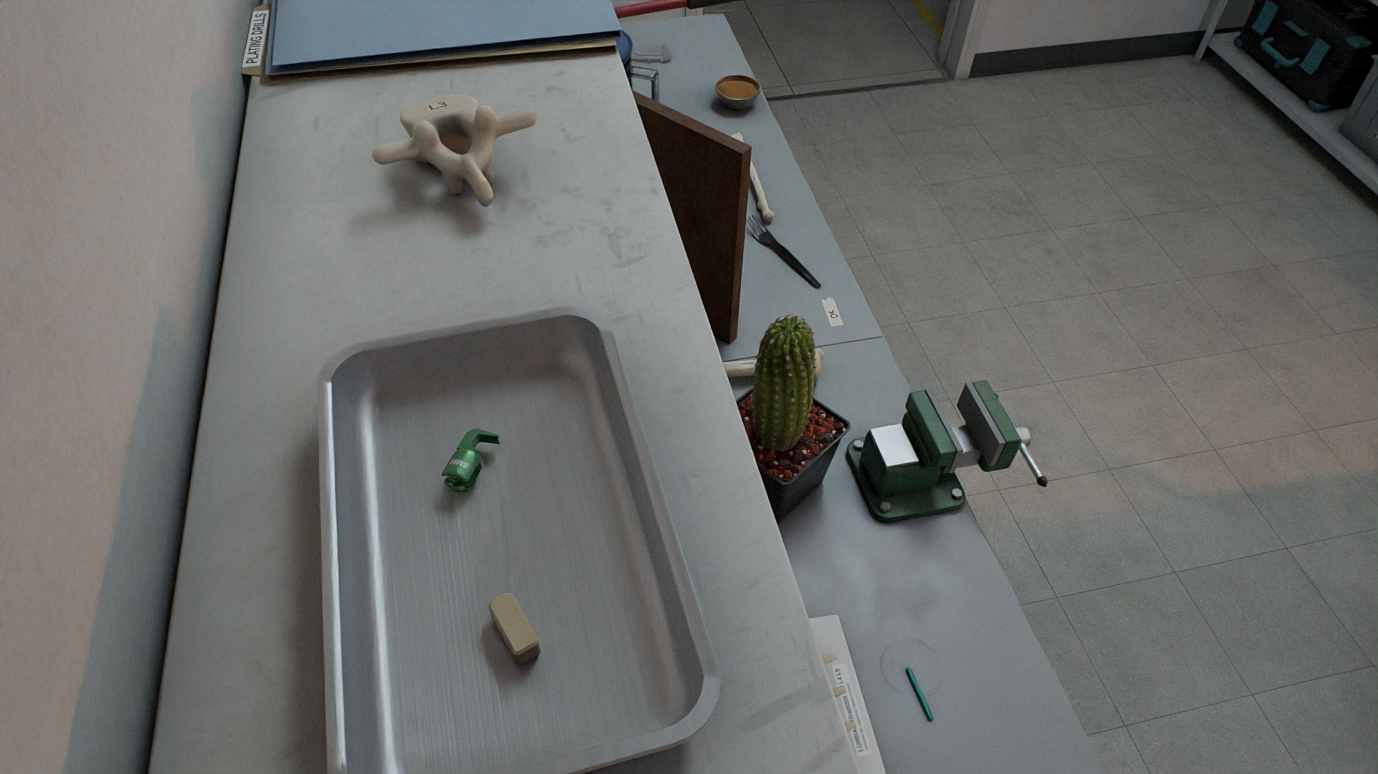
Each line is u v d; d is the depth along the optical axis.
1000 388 2.518
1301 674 2.000
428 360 0.410
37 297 0.301
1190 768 1.864
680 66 1.843
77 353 0.321
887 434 1.143
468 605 0.347
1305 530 2.241
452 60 0.602
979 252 2.886
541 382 0.420
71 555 0.296
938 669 1.029
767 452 1.083
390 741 0.313
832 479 1.193
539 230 0.495
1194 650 2.031
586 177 0.526
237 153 0.552
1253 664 2.013
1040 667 1.033
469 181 0.495
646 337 0.445
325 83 0.582
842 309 1.400
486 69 0.597
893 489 1.146
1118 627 2.063
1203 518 2.258
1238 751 1.888
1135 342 2.644
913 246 2.899
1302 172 3.203
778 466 1.074
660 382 0.426
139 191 0.398
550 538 0.367
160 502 0.368
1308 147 3.303
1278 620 2.083
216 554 0.362
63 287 0.319
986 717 0.995
